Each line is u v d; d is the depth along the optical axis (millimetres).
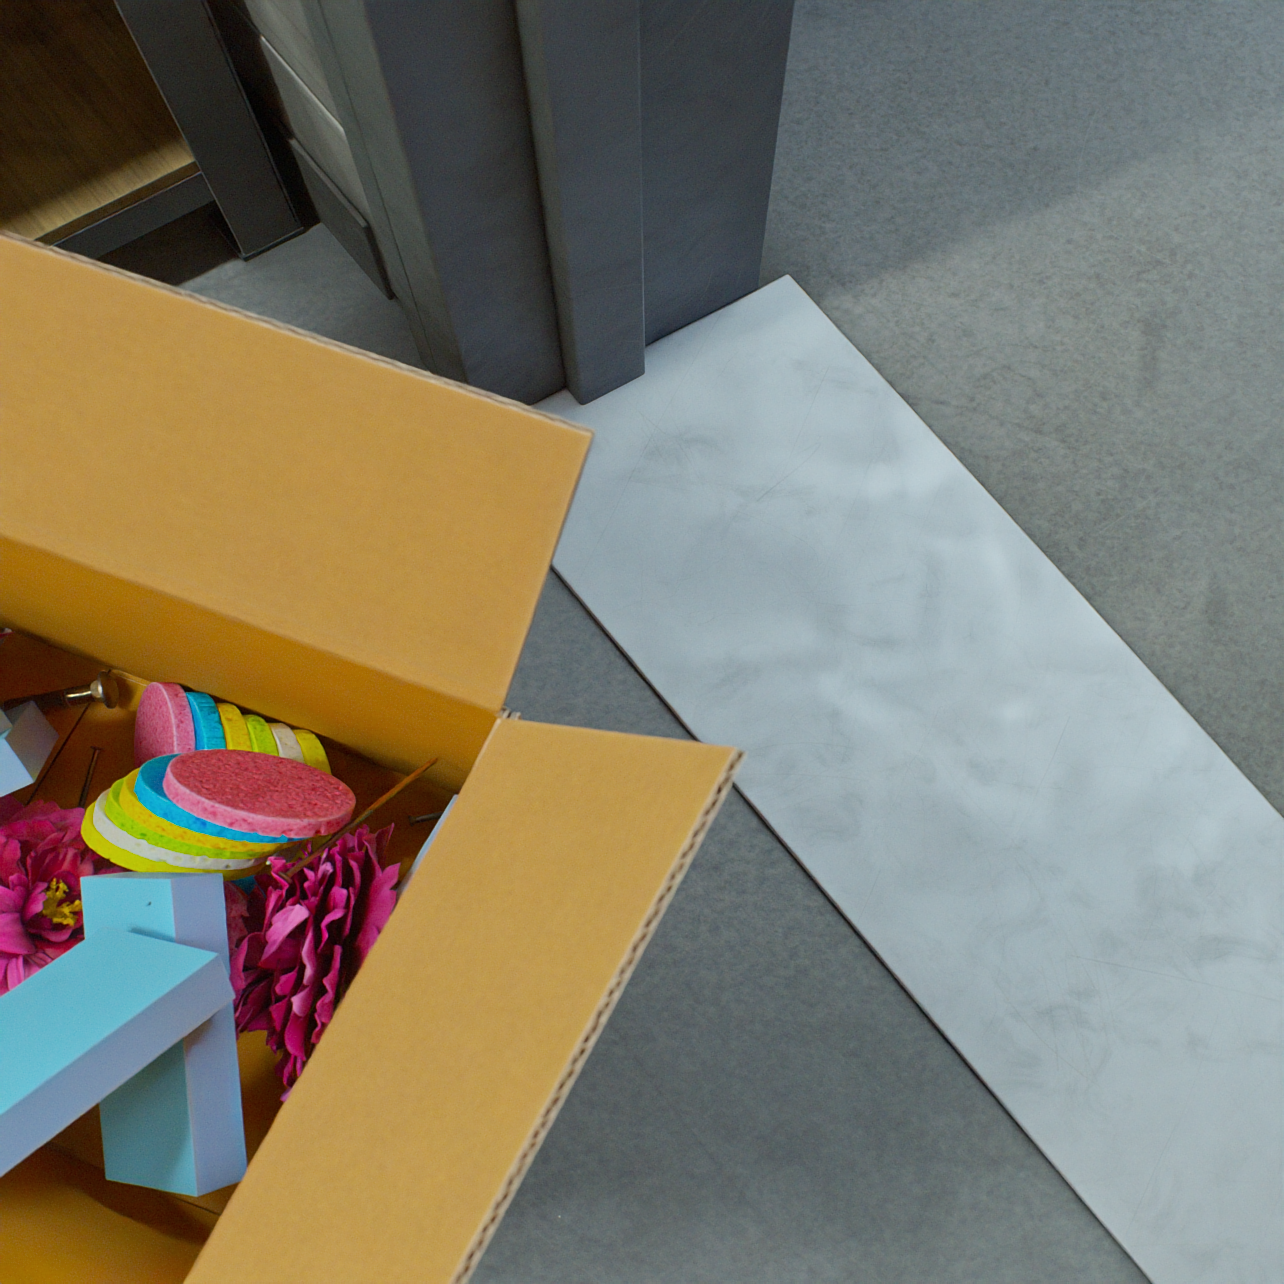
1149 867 964
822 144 1079
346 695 746
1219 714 989
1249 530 1016
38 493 643
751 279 1033
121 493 631
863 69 1092
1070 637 997
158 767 829
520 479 575
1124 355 1043
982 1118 936
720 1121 936
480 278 850
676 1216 924
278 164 1058
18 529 657
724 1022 949
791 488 1020
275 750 906
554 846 574
